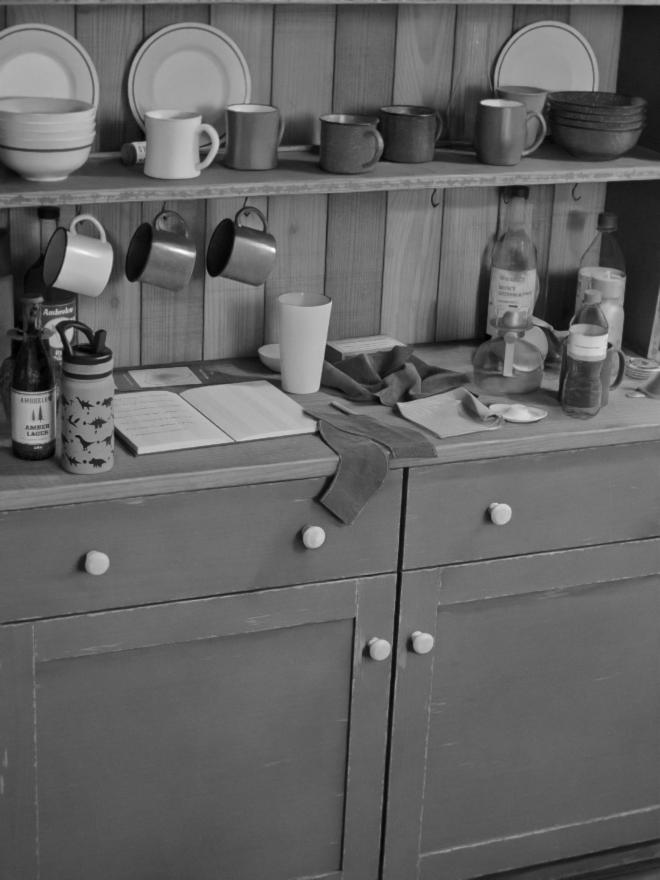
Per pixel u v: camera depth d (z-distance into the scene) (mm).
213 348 2946
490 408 2748
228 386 2794
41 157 2490
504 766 2892
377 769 2782
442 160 2814
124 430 2574
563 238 3137
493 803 2910
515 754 2892
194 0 2455
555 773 2940
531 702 2868
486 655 2799
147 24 2716
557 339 2963
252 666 2636
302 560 2597
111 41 2703
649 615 2902
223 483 2489
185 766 2650
